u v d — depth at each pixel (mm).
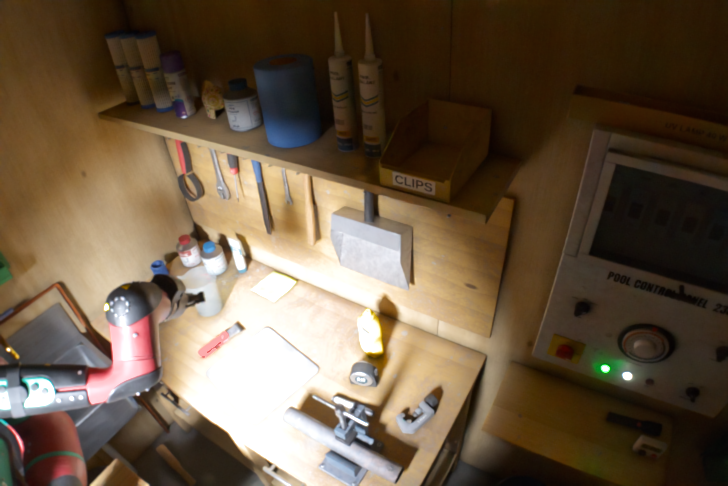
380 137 924
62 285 1404
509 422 1133
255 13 1069
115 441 1757
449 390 1253
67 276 1415
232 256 1805
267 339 1432
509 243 1068
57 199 1320
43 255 1317
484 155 922
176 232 1826
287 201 1406
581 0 691
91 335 1527
